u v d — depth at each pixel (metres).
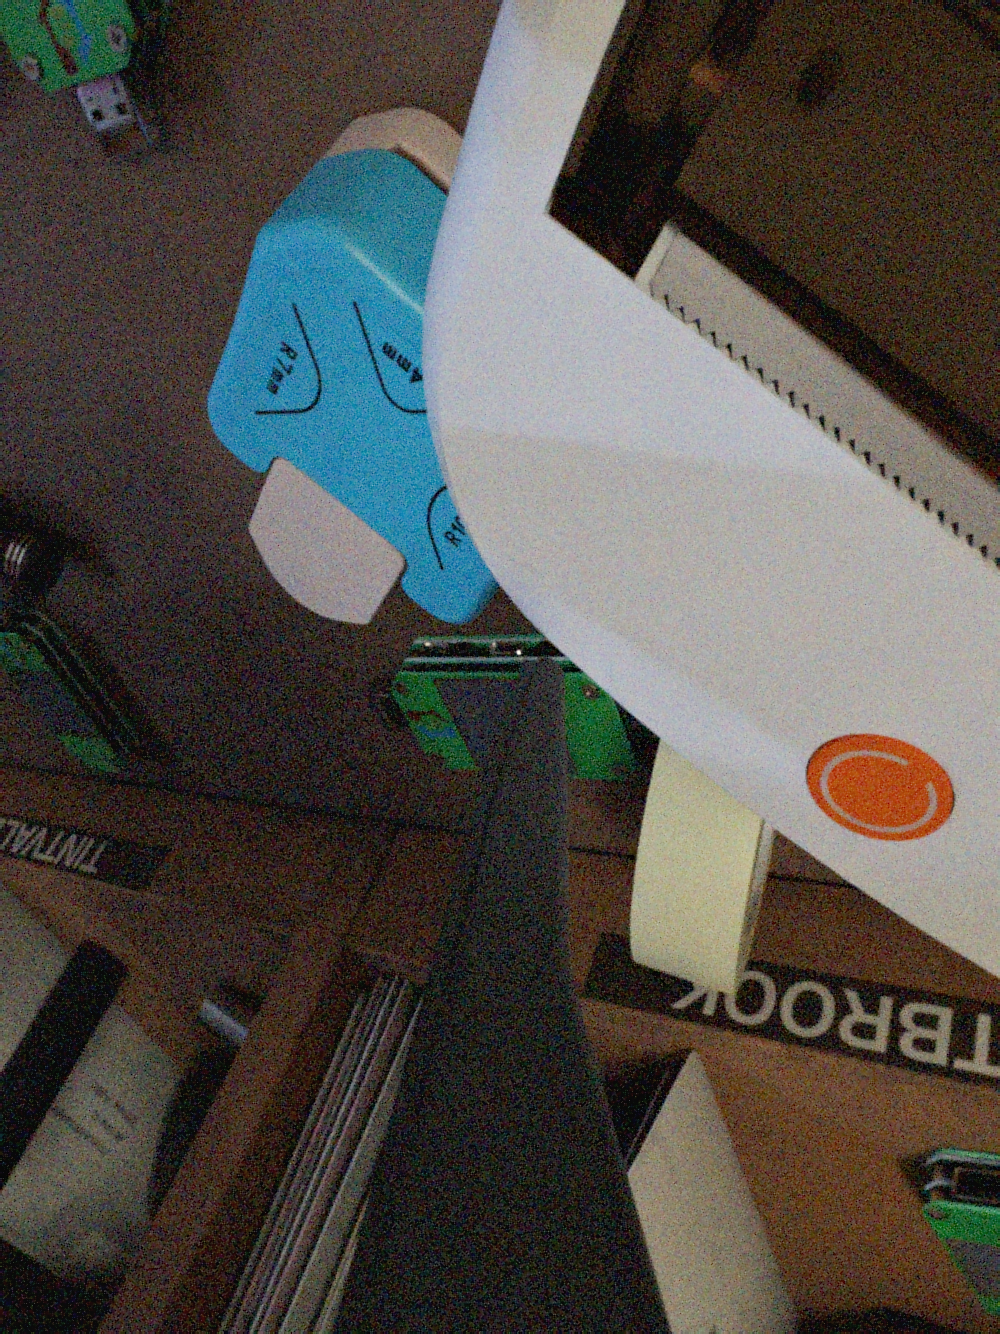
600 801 0.246
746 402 0.077
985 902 0.103
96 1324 0.526
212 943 0.322
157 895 0.318
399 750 0.271
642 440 0.084
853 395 0.073
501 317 0.082
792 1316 0.320
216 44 0.154
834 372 0.073
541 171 0.072
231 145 0.165
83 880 0.341
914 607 0.082
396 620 0.233
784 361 0.074
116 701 0.329
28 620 0.313
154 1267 0.228
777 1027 0.208
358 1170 0.238
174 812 0.344
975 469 0.073
